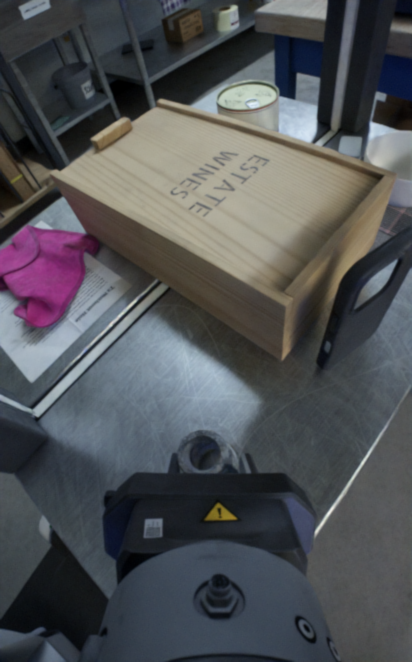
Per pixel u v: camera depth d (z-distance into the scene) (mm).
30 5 1338
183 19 1916
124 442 324
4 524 996
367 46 412
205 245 304
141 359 367
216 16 1971
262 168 350
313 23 573
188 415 330
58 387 368
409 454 950
